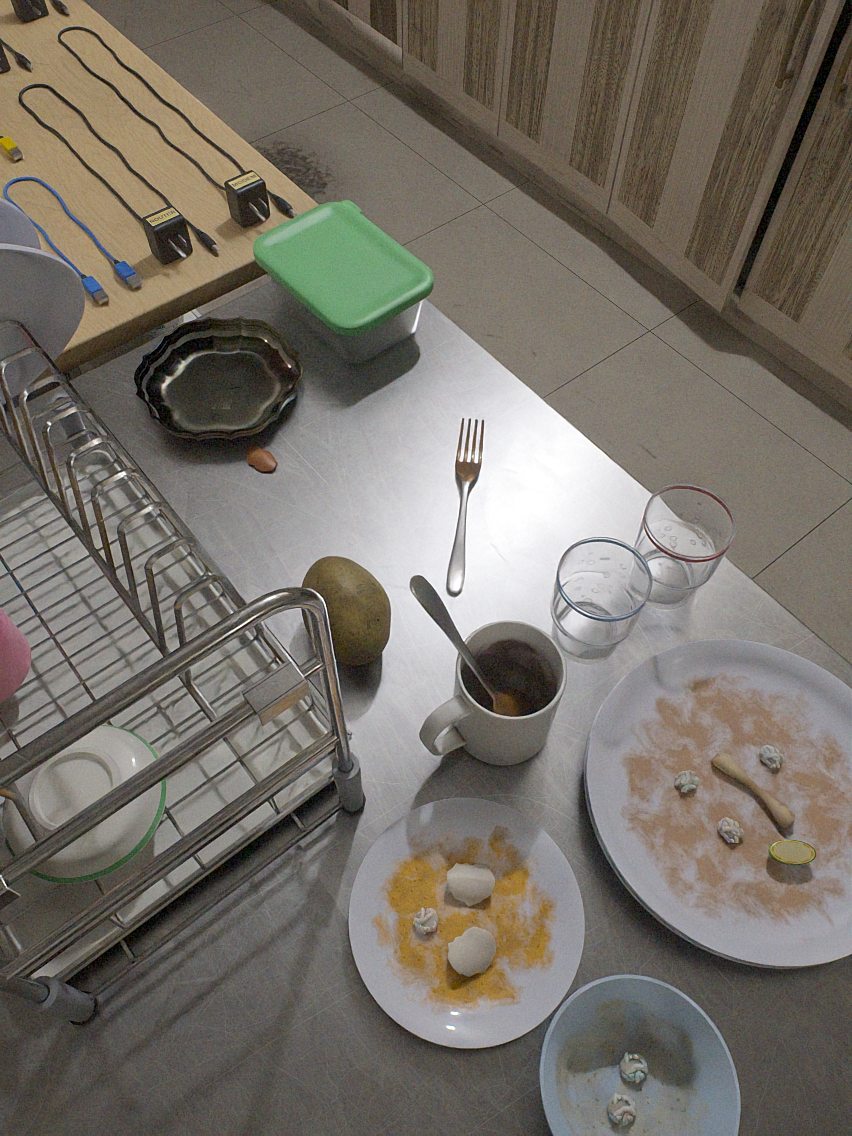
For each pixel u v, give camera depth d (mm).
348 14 2538
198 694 480
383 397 899
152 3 2859
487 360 929
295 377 899
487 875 634
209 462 851
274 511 821
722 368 2032
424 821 656
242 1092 575
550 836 665
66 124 1141
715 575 791
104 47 1239
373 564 792
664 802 667
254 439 867
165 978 610
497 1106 573
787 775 680
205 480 839
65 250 1011
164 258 991
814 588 1721
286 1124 566
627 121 1949
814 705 709
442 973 609
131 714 693
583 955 622
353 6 2500
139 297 972
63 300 513
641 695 709
